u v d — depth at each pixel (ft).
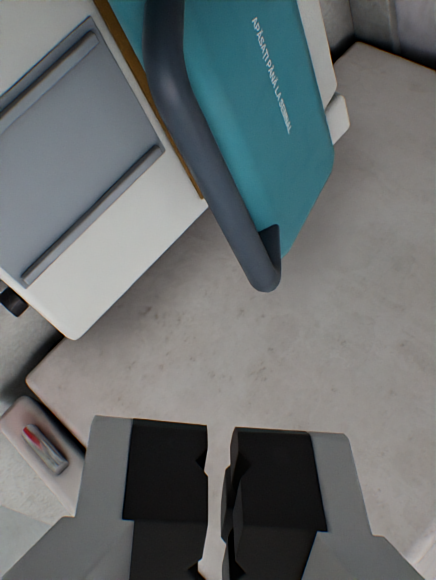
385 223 1.870
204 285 1.953
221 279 1.945
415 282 1.758
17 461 2.295
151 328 1.937
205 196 1.227
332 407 1.665
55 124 1.423
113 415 1.838
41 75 1.337
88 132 1.491
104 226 1.678
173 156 1.717
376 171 1.963
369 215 1.898
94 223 1.650
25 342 2.031
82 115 1.457
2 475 2.279
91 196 1.593
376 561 0.241
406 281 1.767
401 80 2.098
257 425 1.701
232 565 0.274
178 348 1.878
